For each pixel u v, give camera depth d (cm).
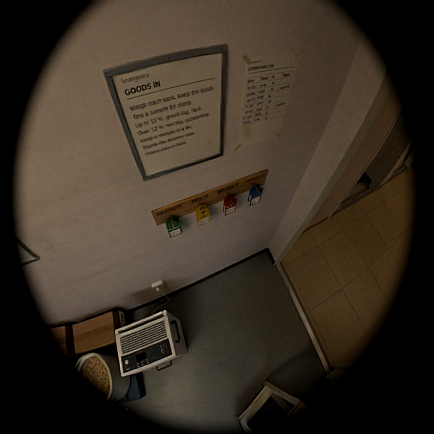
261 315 164.9
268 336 155.4
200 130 60.6
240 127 67.2
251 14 42.7
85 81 38.6
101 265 92.8
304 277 182.3
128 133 50.8
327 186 99.4
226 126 64.5
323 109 78.2
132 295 138.2
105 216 70.4
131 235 85.5
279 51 52.4
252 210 118.0
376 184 232.7
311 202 112.3
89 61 36.3
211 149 68.2
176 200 81.2
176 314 165.5
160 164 63.6
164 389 133.4
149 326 110.2
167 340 105.3
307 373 137.7
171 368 142.2
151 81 44.6
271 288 177.6
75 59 34.7
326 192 105.3
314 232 208.9
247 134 71.0
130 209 73.5
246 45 47.9
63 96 38.3
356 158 131.2
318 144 96.0
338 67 64.6
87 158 51.6
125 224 78.5
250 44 48.1
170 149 61.0
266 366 142.8
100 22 32.3
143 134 53.6
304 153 96.6
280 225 156.8
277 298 172.5
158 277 132.5
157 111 50.6
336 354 143.3
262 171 90.8
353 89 68.7
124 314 162.4
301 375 137.3
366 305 163.6
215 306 169.5
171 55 41.8
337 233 207.6
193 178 75.9
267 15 44.0
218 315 165.4
